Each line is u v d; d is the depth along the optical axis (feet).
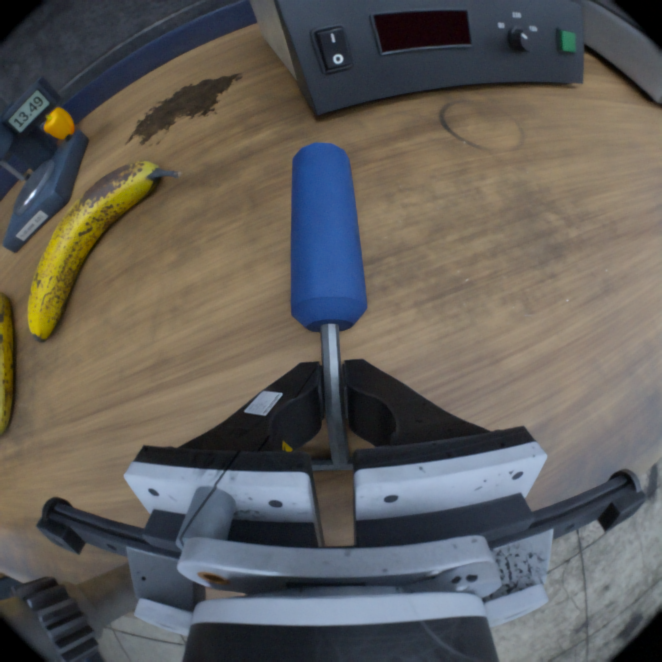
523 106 0.567
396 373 0.444
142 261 0.597
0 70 0.493
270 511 0.177
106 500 0.455
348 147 0.589
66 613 0.166
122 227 0.651
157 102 0.862
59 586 0.193
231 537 0.169
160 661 2.430
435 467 0.170
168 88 0.891
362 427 0.344
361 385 0.337
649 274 0.396
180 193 0.639
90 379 0.538
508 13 0.395
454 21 0.429
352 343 0.467
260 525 0.180
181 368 0.505
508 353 0.421
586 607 1.867
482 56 0.506
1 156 0.519
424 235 0.499
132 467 0.175
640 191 0.446
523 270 0.452
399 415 0.275
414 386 0.434
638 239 0.420
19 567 0.424
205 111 0.745
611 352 0.382
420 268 0.483
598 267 0.425
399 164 0.554
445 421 0.257
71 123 0.974
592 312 0.408
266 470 0.180
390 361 0.450
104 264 0.626
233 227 0.573
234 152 0.647
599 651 1.388
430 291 0.470
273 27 0.536
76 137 0.816
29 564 0.425
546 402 0.388
